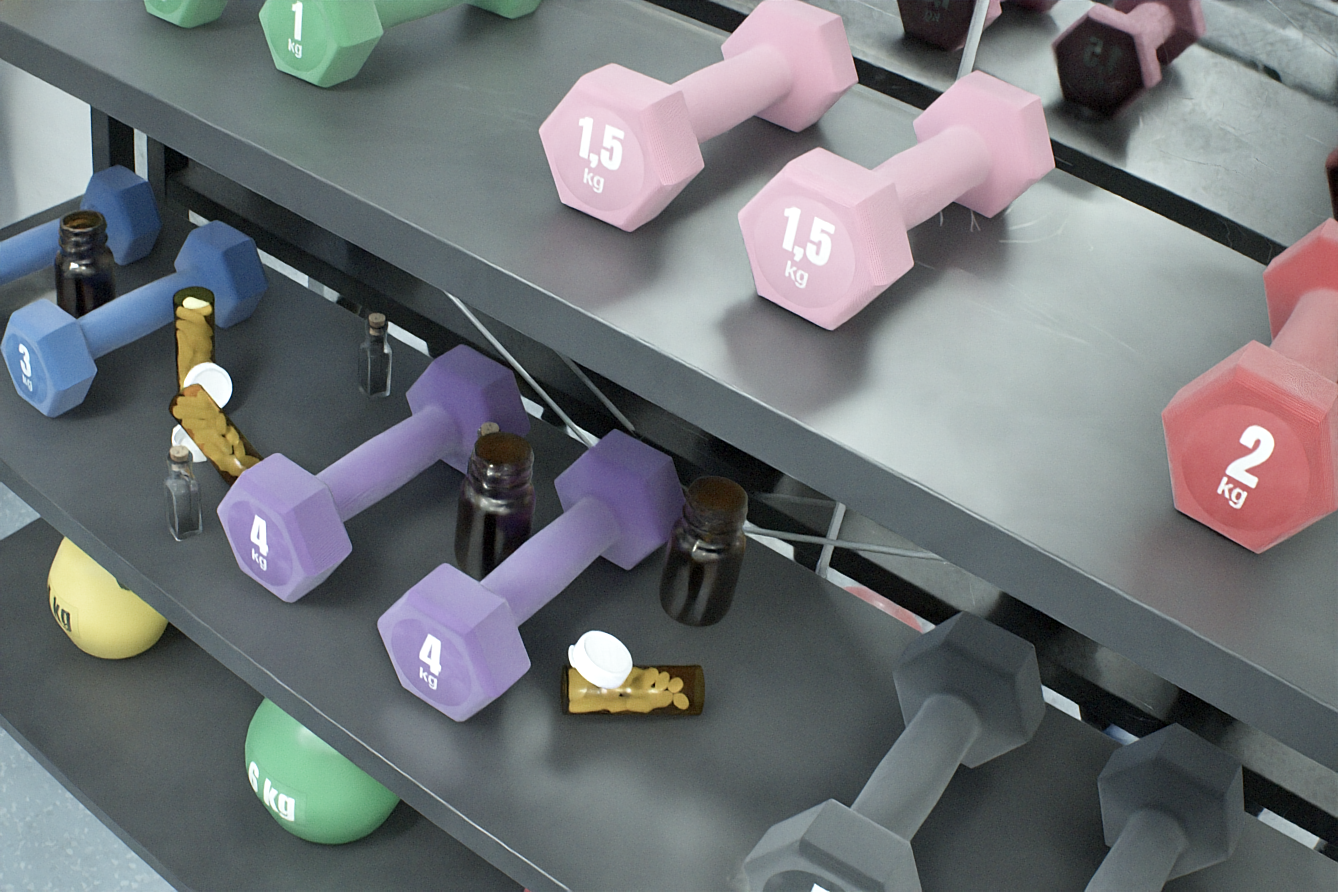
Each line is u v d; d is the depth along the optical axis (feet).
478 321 3.388
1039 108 2.088
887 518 1.610
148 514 2.923
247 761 3.512
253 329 3.532
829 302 1.762
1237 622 1.449
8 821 3.922
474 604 2.512
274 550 2.704
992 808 2.616
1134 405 1.776
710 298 1.821
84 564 3.797
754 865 2.247
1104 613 1.487
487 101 2.218
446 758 2.533
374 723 2.571
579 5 2.646
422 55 2.338
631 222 1.910
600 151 1.874
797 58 2.201
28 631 4.005
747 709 2.744
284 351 3.475
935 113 2.117
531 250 1.852
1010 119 2.043
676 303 1.798
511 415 3.110
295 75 2.182
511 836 2.414
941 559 2.858
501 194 1.967
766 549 3.143
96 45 2.221
